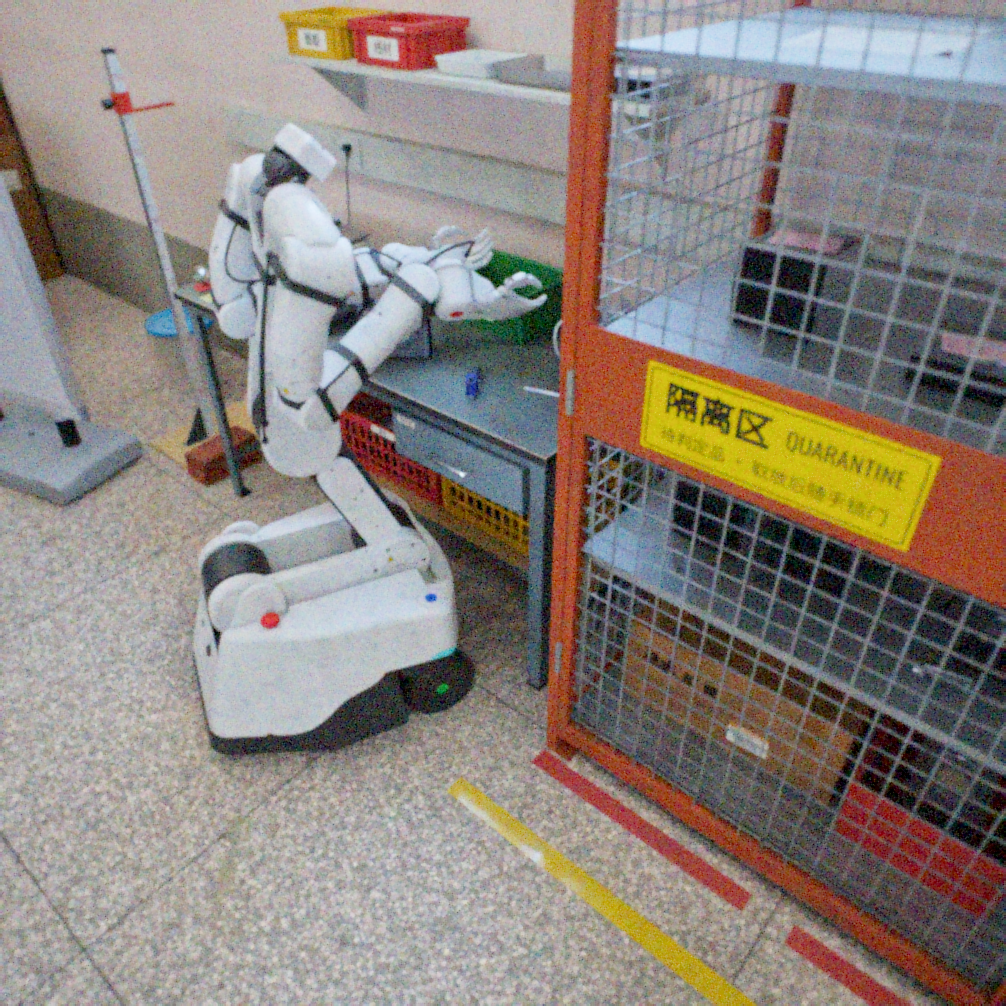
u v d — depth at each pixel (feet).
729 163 5.814
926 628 4.623
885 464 3.414
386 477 8.362
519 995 4.946
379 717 6.220
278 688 5.896
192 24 9.145
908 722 4.150
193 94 9.753
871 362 4.042
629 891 5.460
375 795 6.072
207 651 6.090
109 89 10.981
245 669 5.817
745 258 4.261
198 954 5.161
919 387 3.829
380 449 8.189
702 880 5.514
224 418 8.708
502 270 7.372
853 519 3.636
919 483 3.353
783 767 5.596
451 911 5.365
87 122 11.813
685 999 4.918
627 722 6.110
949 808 5.214
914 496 3.394
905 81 2.870
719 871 5.564
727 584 4.940
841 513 3.662
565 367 4.387
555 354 6.554
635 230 6.407
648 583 4.792
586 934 5.235
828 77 2.923
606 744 5.917
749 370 3.987
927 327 3.094
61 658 7.223
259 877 5.568
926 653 4.469
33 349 8.601
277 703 5.949
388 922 5.311
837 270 4.131
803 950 5.139
